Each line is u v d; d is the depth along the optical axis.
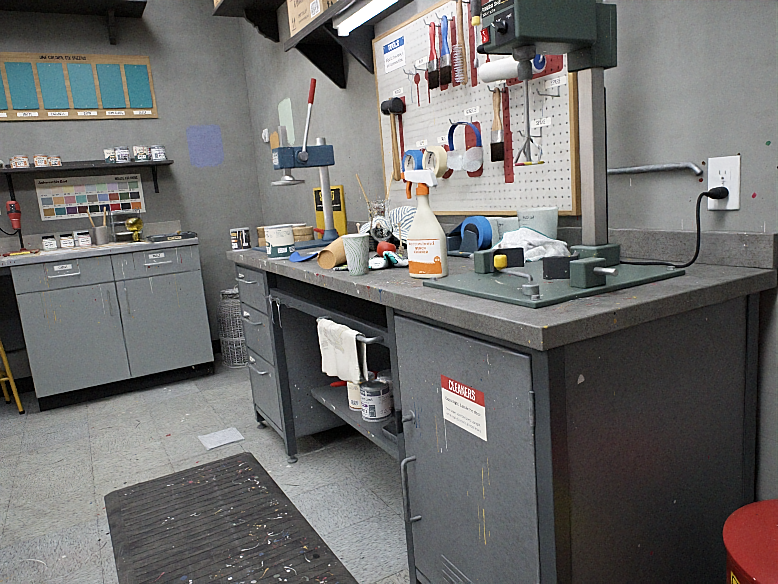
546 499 1.014
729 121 1.258
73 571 1.850
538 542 1.054
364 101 2.692
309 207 3.516
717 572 1.283
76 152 3.757
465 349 1.156
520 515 1.084
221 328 3.930
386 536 1.893
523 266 1.364
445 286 1.279
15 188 3.622
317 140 2.599
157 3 3.882
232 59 4.153
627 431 1.079
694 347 1.147
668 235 1.403
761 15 1.169
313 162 2.565
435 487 1.357
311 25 2.447
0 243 3.601
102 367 3.440
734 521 1.065
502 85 1.825
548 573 1.042
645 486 1.124
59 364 3.330
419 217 1.446
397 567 1.735
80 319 3.355
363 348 1.544
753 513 1.079
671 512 1.174
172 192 4.064
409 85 2.291
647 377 1.088
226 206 4.253
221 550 1.873
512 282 1.246
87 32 3.709
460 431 1.221
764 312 1.257
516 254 1.361
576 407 1.006
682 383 1.142
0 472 2.617
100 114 3.787
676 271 1.215
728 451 1.248
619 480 1.084
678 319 1.113
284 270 2.000
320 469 2.387
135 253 3.454
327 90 3.026
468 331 1.144
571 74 1.575
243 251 2.633
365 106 2.691
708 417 1.198
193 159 4.105
